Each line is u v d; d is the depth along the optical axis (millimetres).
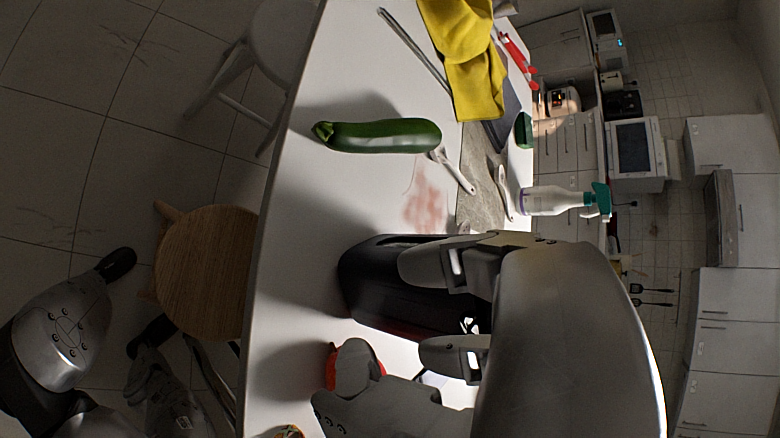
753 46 1093
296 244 307
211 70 833
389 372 409
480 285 121
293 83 315
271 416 278
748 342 977
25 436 367
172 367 759
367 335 379
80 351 190
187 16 742
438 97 490
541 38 2179
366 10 368
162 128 741
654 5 1581
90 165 594
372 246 324
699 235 1518
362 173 371
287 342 297
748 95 1231
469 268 127
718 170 1208
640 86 1918
